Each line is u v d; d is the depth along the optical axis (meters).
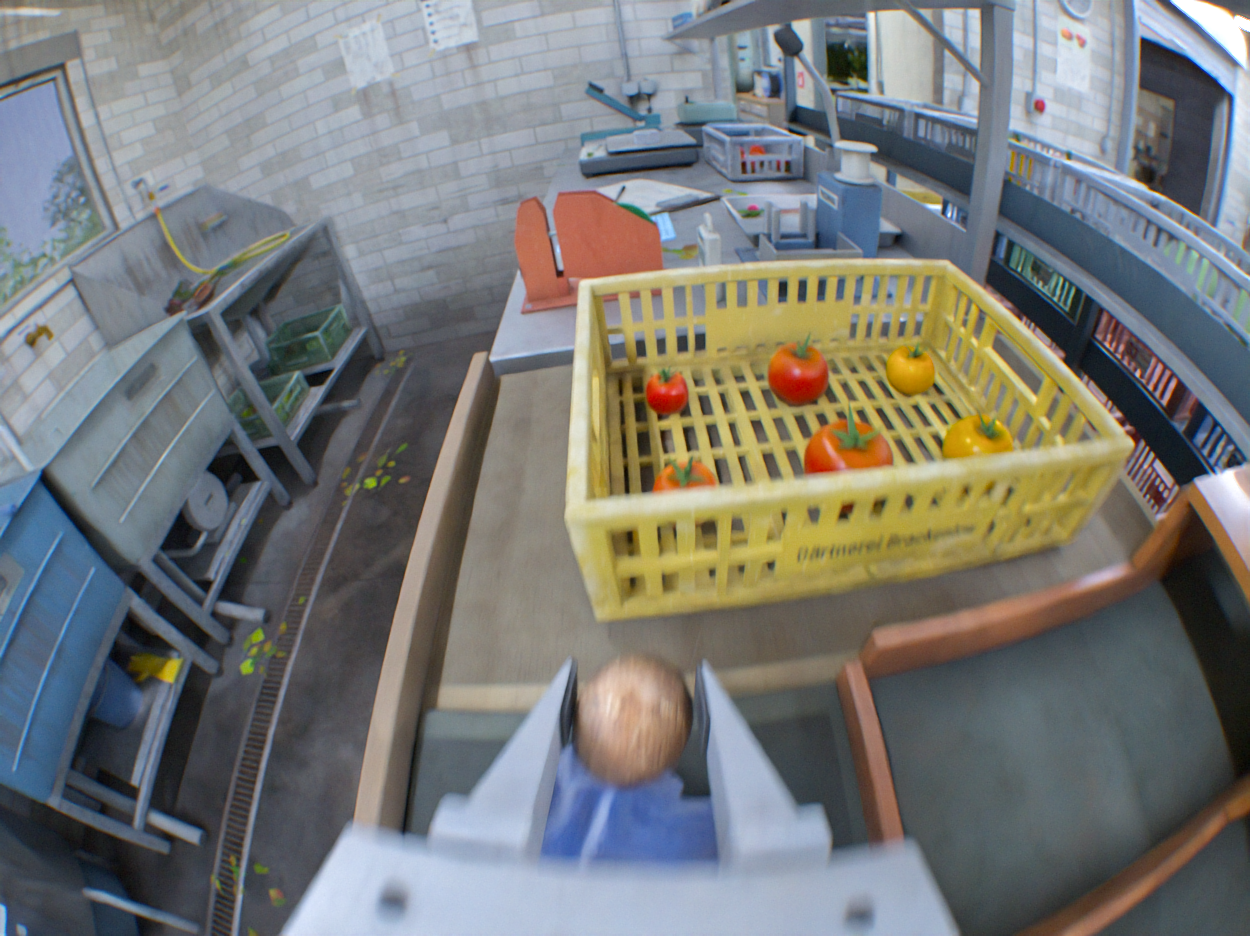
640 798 0.219
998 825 0.186
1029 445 0.347
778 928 0.064
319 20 1.366
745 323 0.491
